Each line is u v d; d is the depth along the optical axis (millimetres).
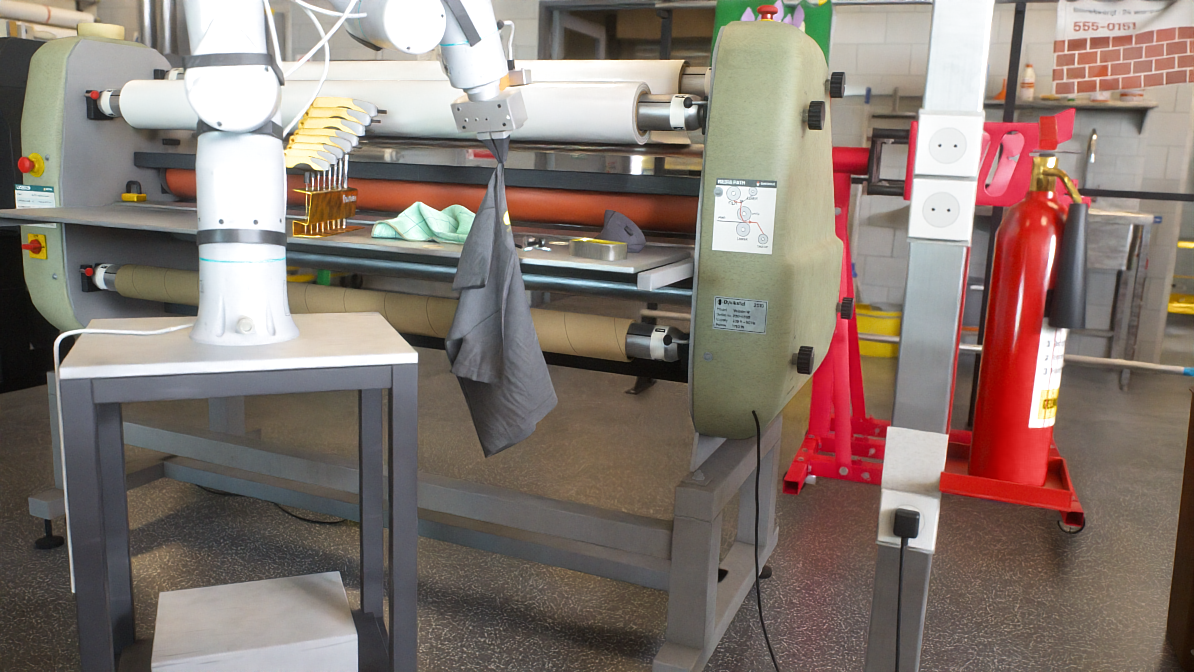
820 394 3267
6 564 2336
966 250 1332
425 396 4111
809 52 1724
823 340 2098
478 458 3310
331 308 2102
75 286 2415
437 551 2529
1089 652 2119
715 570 1834
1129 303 5187
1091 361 3634
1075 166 5183
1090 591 2433
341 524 2682
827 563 2550
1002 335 1320
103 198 2464
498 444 1619
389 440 1386
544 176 2062
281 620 1492
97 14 7885
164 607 1516
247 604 1539
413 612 1426
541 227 2199
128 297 2573
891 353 5355
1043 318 1290
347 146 1863
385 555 2490
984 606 2329
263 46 1277
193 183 2560
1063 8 3470
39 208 2245
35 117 2349
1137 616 2301
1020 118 5254
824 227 2063
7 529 2544
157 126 2304
